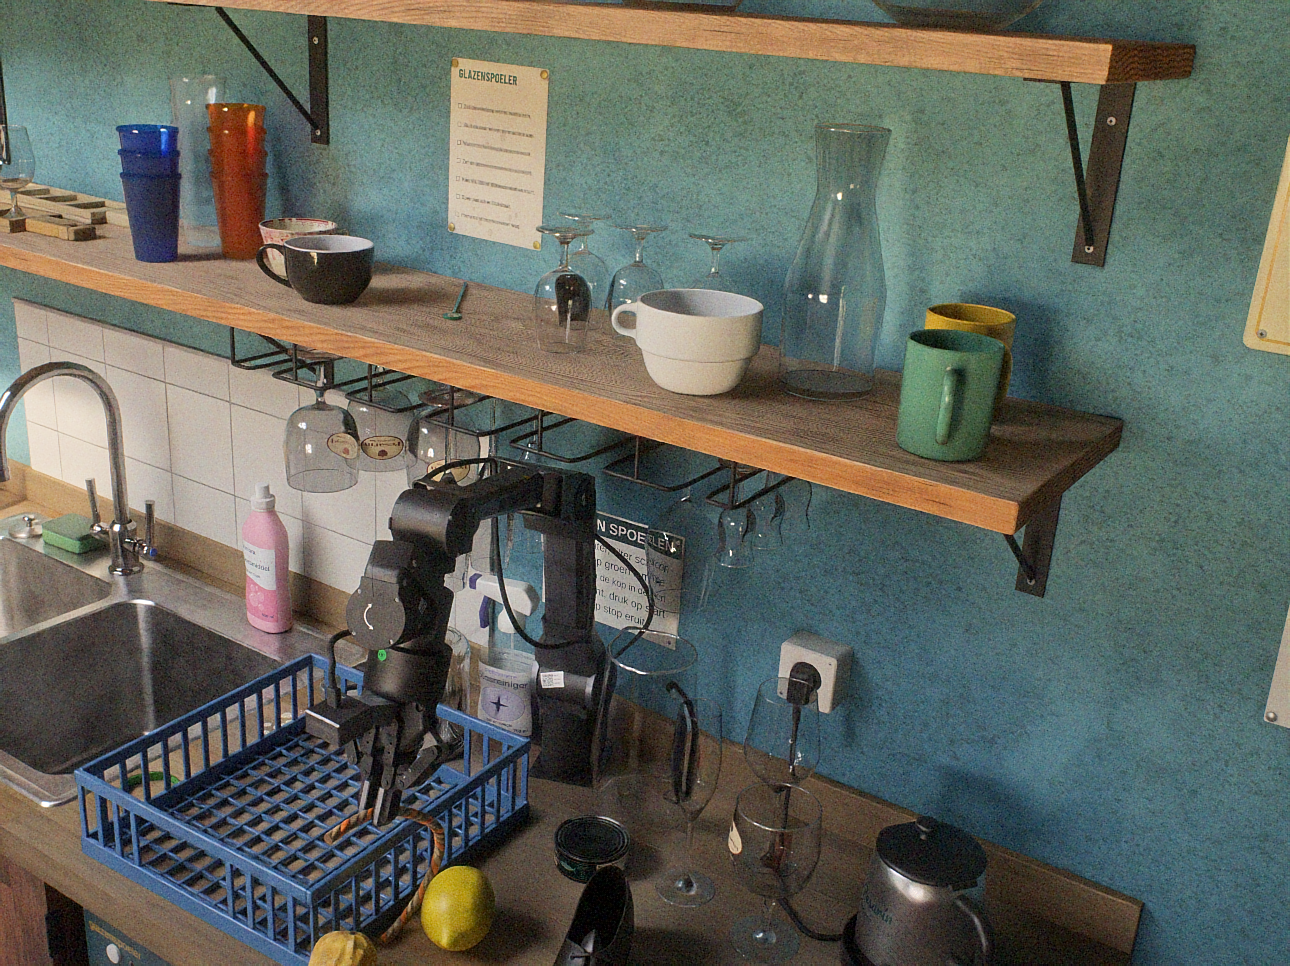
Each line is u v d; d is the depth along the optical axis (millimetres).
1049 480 1104
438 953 1347
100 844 1441
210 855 1467
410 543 1165
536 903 1429
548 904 1429
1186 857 1360
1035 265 1289
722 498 1566
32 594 2220
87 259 1679
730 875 1494
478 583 1680
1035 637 1390
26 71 2098
